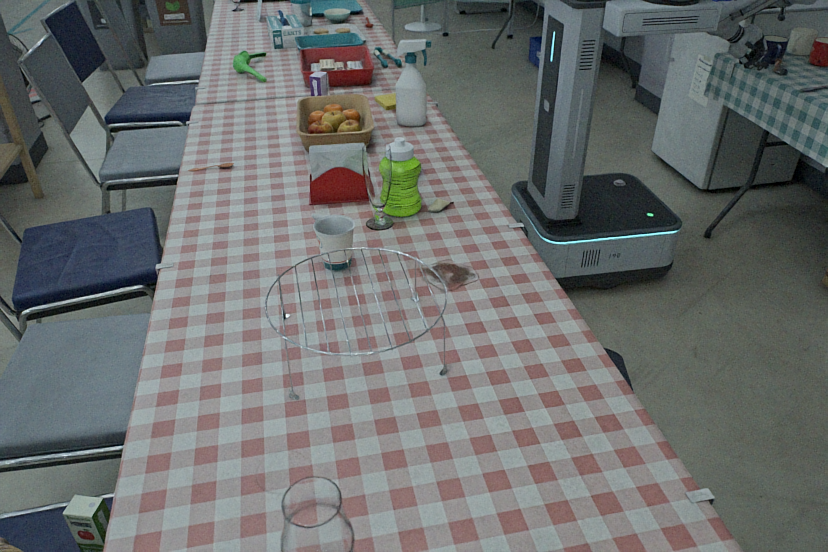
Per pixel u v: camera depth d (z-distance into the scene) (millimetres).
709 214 3001
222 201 1553
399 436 946
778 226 2906
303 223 1462
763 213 3005
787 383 2086
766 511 1696
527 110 4131
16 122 2986
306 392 1021
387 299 1222
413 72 1858
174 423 970
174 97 3010
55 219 3013
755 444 1881
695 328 2318
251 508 847
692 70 3083
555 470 893
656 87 4029
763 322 2343
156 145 2549
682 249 2754
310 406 997
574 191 2345
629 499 854
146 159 2440
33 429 1338
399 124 1942
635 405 993
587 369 1060
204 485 878
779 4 2503
